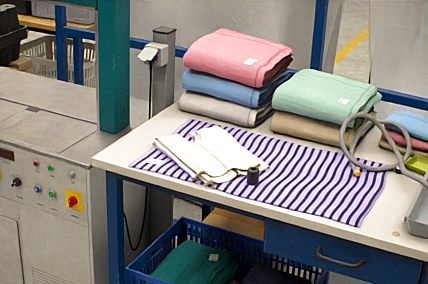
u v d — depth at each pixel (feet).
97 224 8.127
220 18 10.102
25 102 9.189
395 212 6.404
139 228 9.093
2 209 8.644
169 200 9.117
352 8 24.848
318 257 6.304
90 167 7.718
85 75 14.830
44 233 8.438
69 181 7.911
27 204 8.384
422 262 5.988
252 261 8.847
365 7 25.106
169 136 7.371
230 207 6.712
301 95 7.550
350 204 6.484
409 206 6.183
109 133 8.437
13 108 8.999
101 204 8.107
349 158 7.073
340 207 6.430
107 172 7.241
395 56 9.501
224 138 7.431
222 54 7.842
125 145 7.414
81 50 12.913
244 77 7.691
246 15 9.981
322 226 6.206
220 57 7.809
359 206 6.456
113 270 7.746
